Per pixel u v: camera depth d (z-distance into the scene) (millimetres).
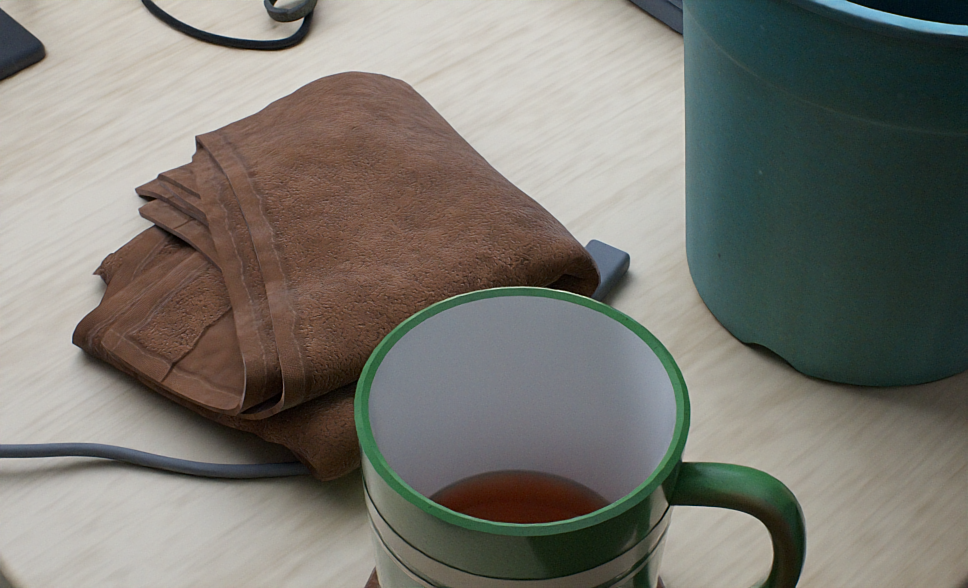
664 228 620
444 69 686
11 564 513
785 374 570
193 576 511
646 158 647
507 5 717
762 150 511
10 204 629
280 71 685
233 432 551
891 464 542
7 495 531
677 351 577
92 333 565
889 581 510
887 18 443
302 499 532
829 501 532
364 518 527
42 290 596
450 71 685
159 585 508
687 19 525
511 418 487
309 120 618
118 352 554
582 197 632
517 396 482
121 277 585
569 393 477
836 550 518
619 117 665
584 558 412
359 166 592
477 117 664
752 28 478
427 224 569
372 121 614
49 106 670
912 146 481
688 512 529
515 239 561
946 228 505
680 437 421
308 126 613
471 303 456
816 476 539
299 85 678
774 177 514
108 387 564
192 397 538
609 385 467
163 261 584
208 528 524
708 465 429
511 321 463
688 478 428
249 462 542
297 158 596
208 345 551
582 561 413
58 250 611
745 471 426
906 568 513
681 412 427
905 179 491
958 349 554
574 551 409
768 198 522
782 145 503
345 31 704
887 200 499
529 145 652
